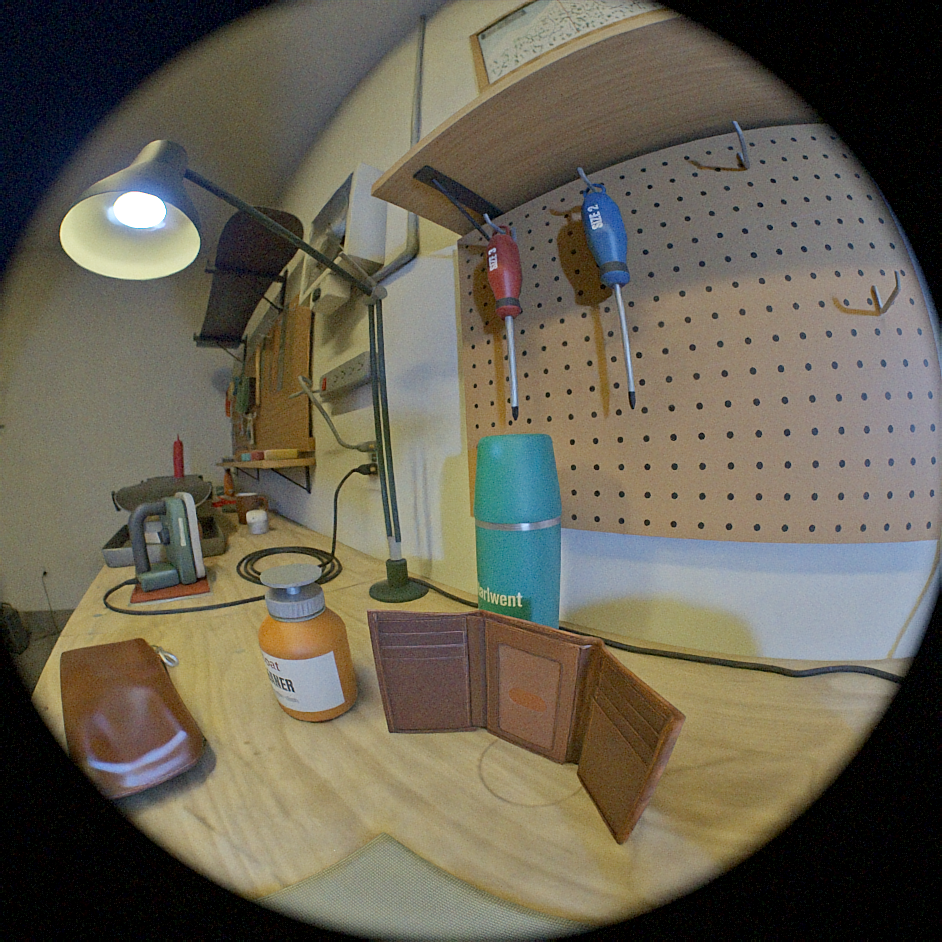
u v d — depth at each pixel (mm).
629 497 291
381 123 645
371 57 696
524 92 181
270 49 504
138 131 573
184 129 734
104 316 1359
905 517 102
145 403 1665
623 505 295
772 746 103
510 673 183
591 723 138
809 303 158
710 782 101
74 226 113
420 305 528
